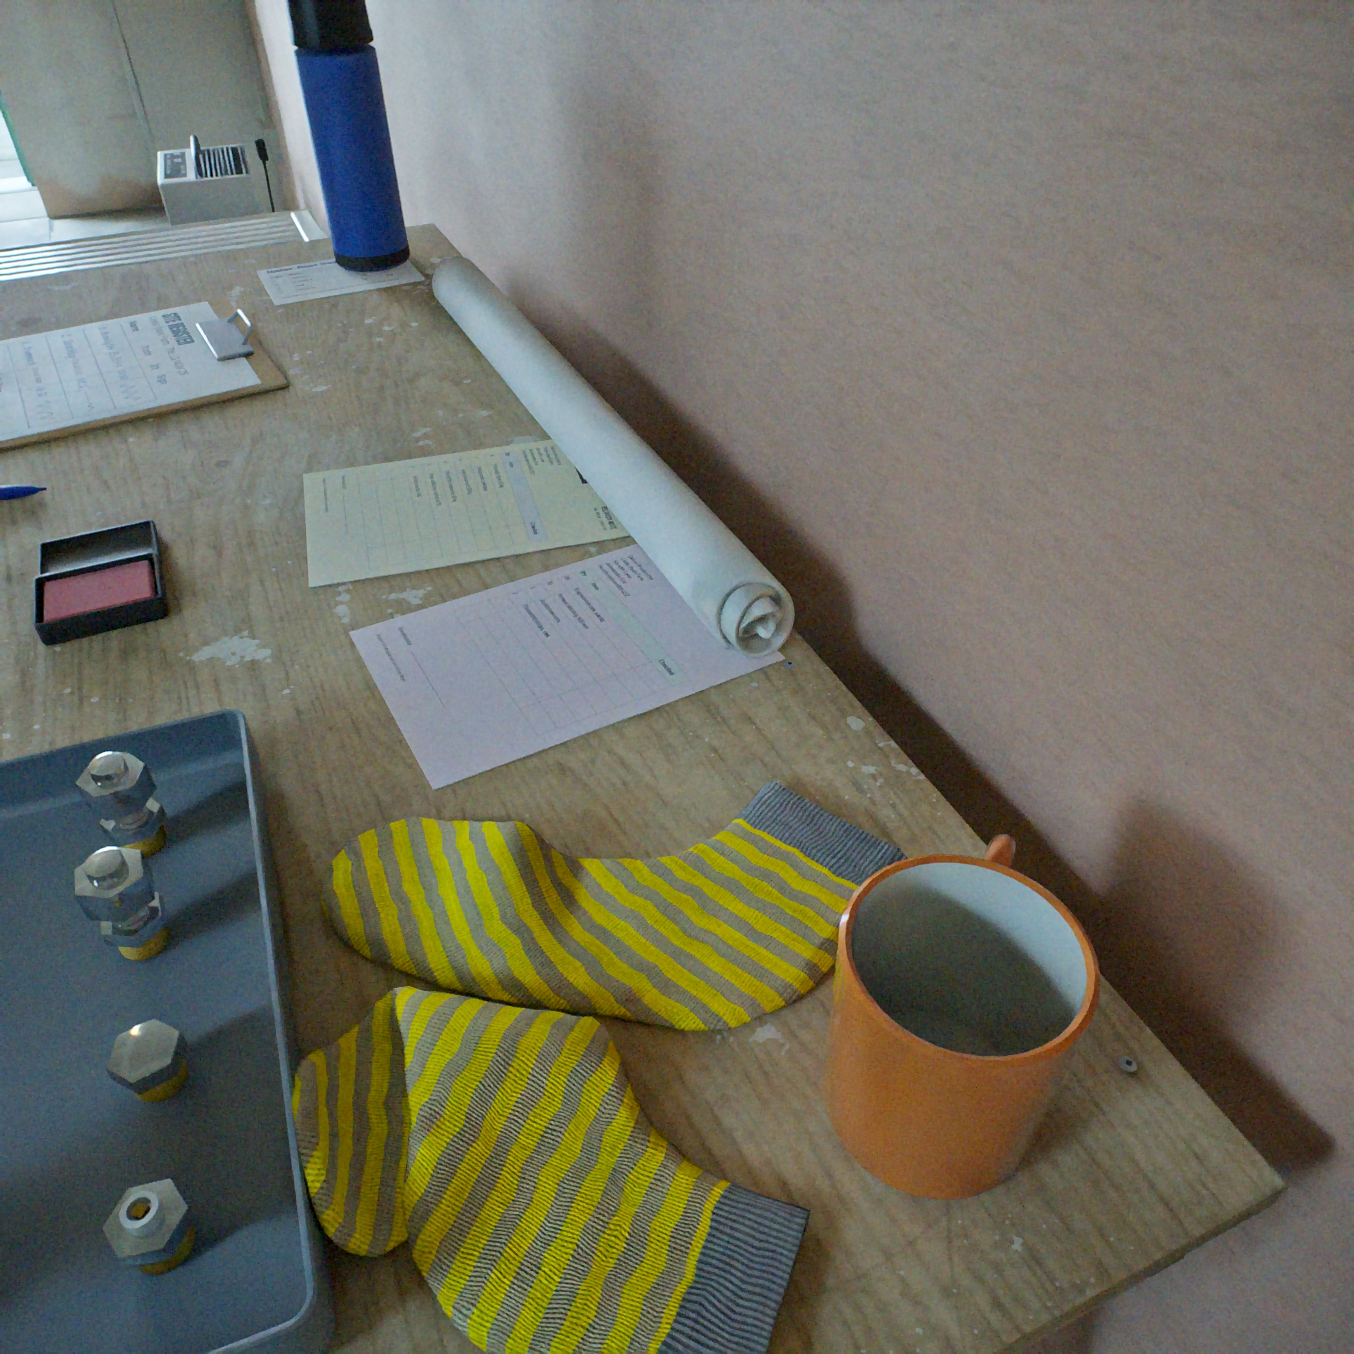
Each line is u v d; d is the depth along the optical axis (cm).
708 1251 35.6
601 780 53.5
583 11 76.8
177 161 253.5
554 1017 40.7
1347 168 30.4
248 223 200.2
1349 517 33.2
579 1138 38.4
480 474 77.1
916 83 46.2
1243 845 40.9
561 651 61.3
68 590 64.1
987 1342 34.1
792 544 69.3
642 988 43.3
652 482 67.4
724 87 61.3
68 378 89.2
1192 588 39.8
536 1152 37.9
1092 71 37.6
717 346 71.5
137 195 391.8
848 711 57.3
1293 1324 45.6
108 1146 39.0
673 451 84.0
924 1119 33.8
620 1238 35.9
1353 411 32.2
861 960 38.7
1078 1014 32.5
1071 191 39.9
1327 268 31.7
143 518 73.0
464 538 70.6
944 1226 36.9
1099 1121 39.7
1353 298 31.2
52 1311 34.8
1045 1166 38.5
